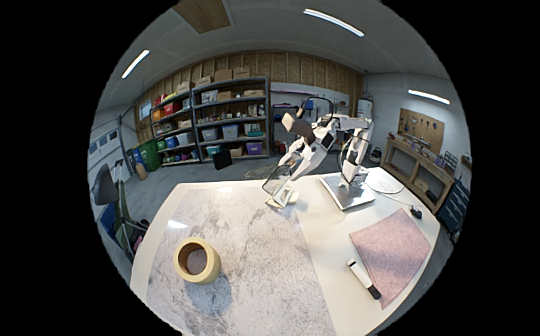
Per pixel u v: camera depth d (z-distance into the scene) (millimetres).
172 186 1584
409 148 1274
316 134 224
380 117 2374
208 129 2174
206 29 565
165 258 106
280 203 308
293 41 1470
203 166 2381
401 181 1712
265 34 1190
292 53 2006
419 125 1047
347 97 2755
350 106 3005
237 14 453
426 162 836
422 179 1092
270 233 240
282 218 282
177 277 82
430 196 686
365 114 2519
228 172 2157
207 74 1966
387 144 1951
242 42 1386
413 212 189
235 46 1496
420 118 955
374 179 434
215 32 760
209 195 346
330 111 2918
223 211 291
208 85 1691
